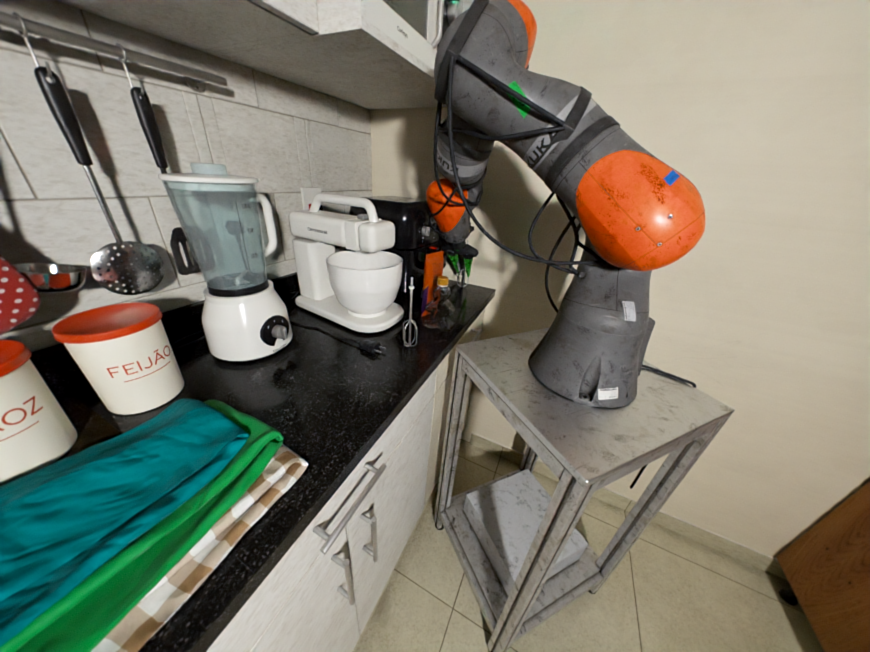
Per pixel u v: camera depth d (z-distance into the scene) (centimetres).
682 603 101.9
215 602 29.0
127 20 49.9
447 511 110.5
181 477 36.6
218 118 67.9
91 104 50.7
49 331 53.0
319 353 68.6
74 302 54.9
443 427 108.0
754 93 68.8
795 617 100.3
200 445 40.5
